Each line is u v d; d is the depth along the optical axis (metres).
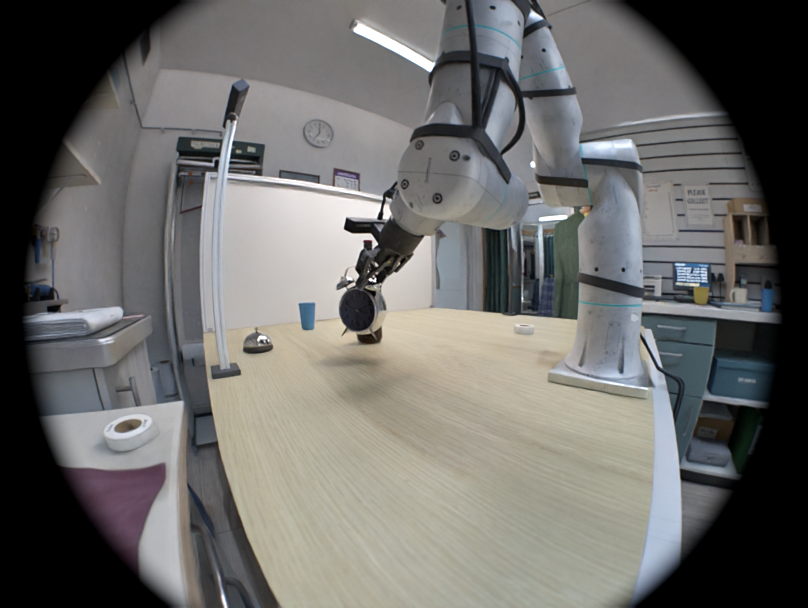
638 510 0.119
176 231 1.439
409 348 0.694
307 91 1.898
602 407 0.297
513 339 0.760
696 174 0.880
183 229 1.472
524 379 0.439
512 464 0.218
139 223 1.242
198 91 1.305
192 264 1.547
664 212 1.104
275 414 0.321
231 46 1.116
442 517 0.161
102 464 0.128
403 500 0.182
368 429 0.299
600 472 0.177
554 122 0.329
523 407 0.335
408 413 0.341
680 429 0.739
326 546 0.131
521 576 0.099
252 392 0.385
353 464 0.230
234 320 0.962
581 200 0.400
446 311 1.512
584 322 0.400
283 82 1.701
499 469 0.213
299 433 0.280
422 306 1.677
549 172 0.402
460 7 0.179
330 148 2.162
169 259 1.210
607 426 0.249
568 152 0.360
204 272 0.851
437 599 0.092
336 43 1.340
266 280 1.045
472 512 0.164
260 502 0.163
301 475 0.206
